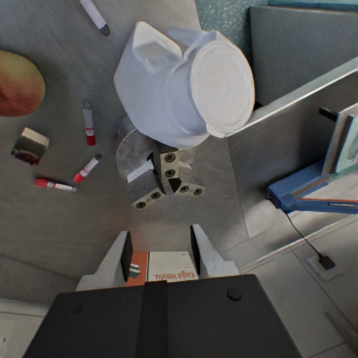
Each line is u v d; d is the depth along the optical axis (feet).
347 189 3.022
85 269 2.288
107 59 1.025
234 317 0.255
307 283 2.586
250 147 1.779
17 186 1.343
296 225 3.000
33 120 1.107
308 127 1.837
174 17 0.995
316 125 1.852
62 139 1.226
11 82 0.786
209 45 0.481
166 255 2.528
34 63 0.949
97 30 0.939
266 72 4.125
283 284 2.665
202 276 0.421
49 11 0.853
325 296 2.455
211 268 0.363
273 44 3.570
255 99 5.044
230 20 3.723
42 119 1.118
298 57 3.210
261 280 2.778
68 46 0.945
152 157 1.418
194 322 0.253
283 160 2.055
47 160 1.286
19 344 1.581
